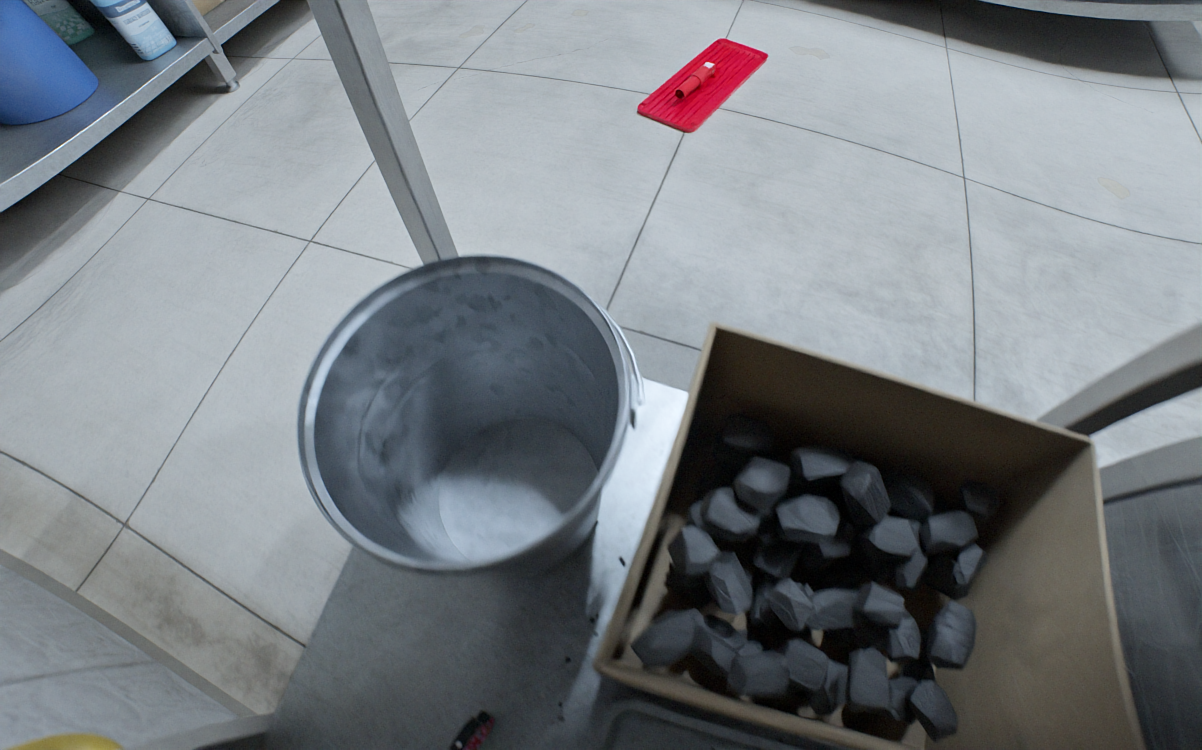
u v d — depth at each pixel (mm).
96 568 666
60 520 705
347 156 1089
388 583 509
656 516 360
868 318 825
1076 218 927
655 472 558
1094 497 312
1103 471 466
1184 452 390
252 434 772
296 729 435
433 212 511
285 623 630
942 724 327
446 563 318
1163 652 368
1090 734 265
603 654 290
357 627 487
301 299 898
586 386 455
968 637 353
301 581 659
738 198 962
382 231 965
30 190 923
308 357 837
